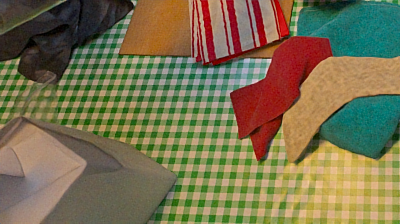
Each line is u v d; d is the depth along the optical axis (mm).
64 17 605
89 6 619
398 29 536
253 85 530
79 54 585
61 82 566
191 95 540
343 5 577
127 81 558
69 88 561
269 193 475
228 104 530
